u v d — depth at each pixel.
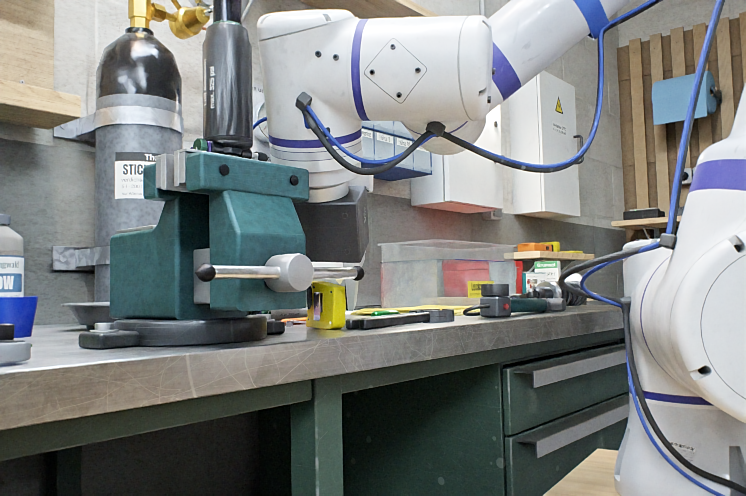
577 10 0.723
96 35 1.194
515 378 0.996
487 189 1.963
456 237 2.058
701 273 0.508
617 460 0.772
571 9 0.722
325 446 0.683
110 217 1.064
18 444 0.462
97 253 1.072
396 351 0.710
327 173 0.685
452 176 1.823
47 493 1.052
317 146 0.669
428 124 0.675
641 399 0.702
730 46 2.922
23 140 1.085
